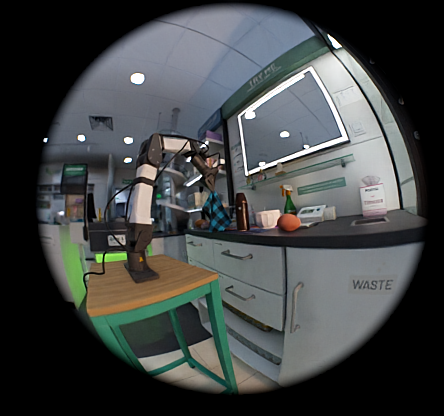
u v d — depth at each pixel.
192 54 1.166
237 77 1.645
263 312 0.423
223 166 1.403
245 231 0.576
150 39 0.777
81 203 1.041
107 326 0.133
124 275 0.316
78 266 1.085
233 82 1.740
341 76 0.522
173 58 1.162
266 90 1.001
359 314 0.186
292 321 0.291
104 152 2.907
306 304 0.306
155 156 0.441
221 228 0.644
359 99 0.482
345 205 0.619
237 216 0.591
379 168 0.466
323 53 0.547
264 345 0.442
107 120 1.855
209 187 0.729
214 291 0.351
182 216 1.985
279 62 0.796
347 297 0.224
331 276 0.268
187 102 2.055
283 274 0.384
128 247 0.364
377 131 0.446
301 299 0.321
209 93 1.928
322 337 0.240
